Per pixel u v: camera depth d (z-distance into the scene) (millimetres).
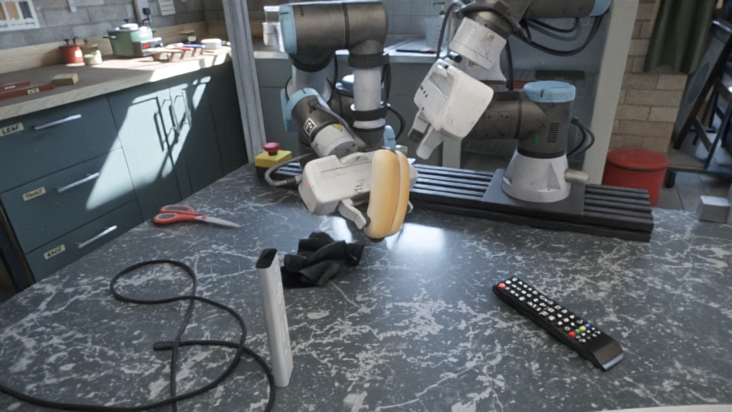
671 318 671
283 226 964
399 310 710
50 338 689
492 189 970
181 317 717
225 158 2542
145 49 2293
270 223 978
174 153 2211
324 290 762
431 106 640
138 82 1930
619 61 1735
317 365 617
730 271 764
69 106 1729
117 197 1967
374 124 859
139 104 2007
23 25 2111
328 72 2241
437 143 633
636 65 2230
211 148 2443
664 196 2760
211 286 786
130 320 717
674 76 2190
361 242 893
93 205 1873
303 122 788
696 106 2808
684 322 663
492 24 595
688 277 754
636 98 2287
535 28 725
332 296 747
